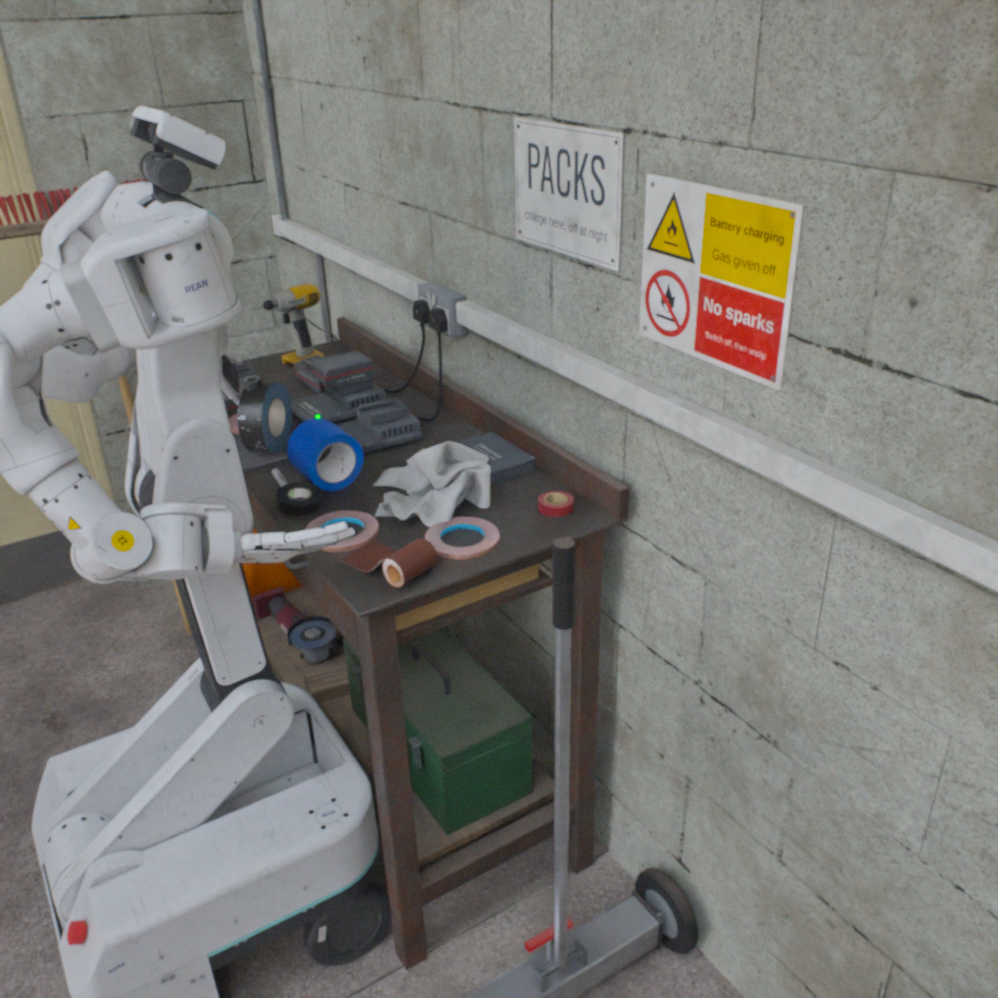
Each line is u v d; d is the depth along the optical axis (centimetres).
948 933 132.5
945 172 102.1
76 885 165.6
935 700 123.0
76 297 114.3
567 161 156.6
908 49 101.9
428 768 189.1
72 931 158.4
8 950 195.4
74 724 255.8
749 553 145.7
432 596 154.0
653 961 189.3
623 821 203.8
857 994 153.0
